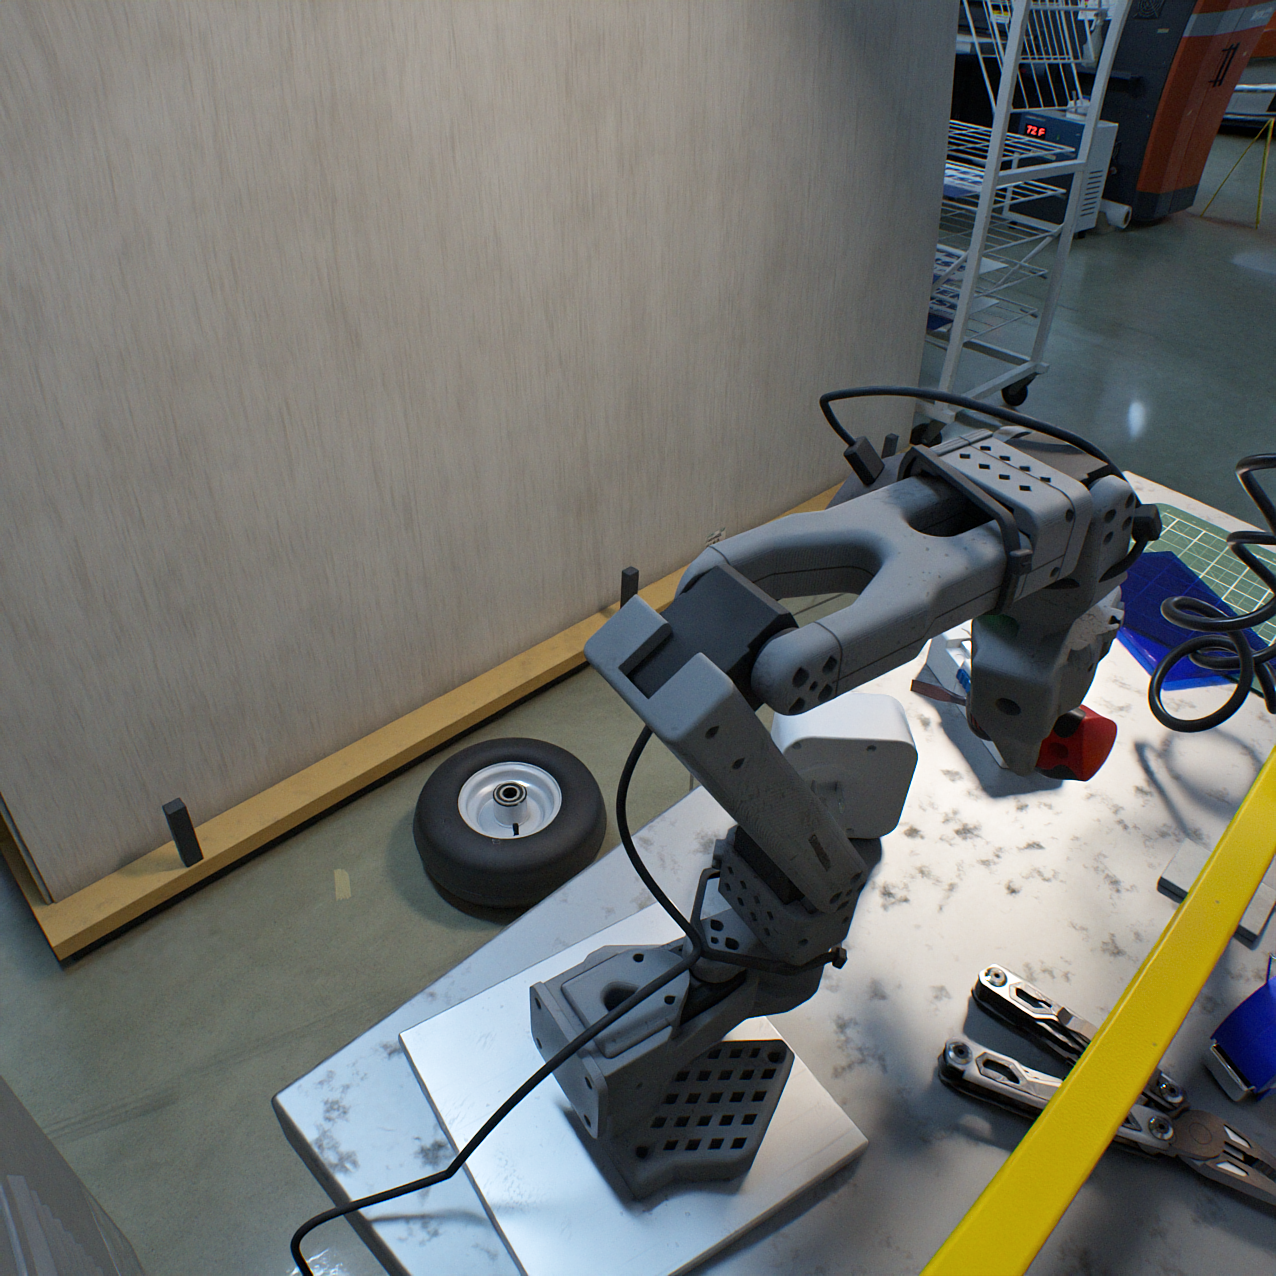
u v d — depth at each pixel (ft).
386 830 5.601
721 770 0.882
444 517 5.623
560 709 6.479
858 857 1.100
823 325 7.514
